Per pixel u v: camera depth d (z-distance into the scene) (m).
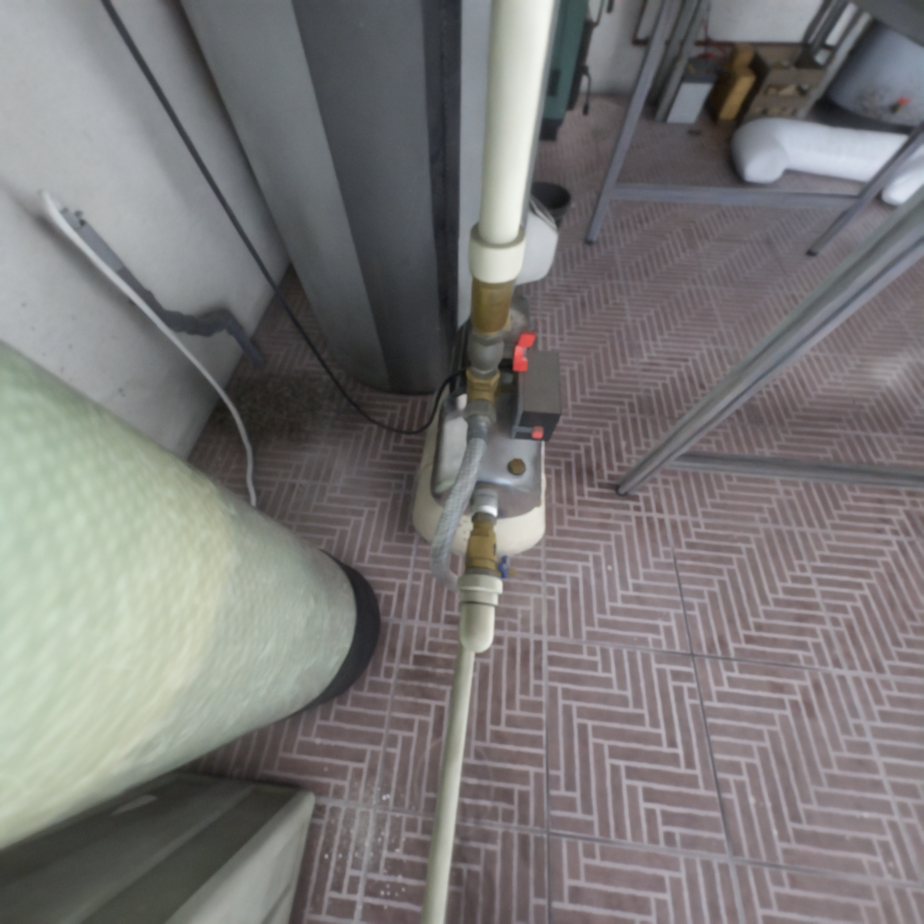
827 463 0.778
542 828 0.664
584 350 1.241
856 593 0.856
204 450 1.059
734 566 0.888
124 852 0.437
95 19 0.715
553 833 0.661
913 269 1.440
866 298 0.409
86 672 0.179
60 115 0.672
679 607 0.844
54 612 0.161
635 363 1.210
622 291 1.388
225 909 0.396
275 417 1.113
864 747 0.718
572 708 0.752
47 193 0.564
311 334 1.287
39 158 0.647
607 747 0.721
